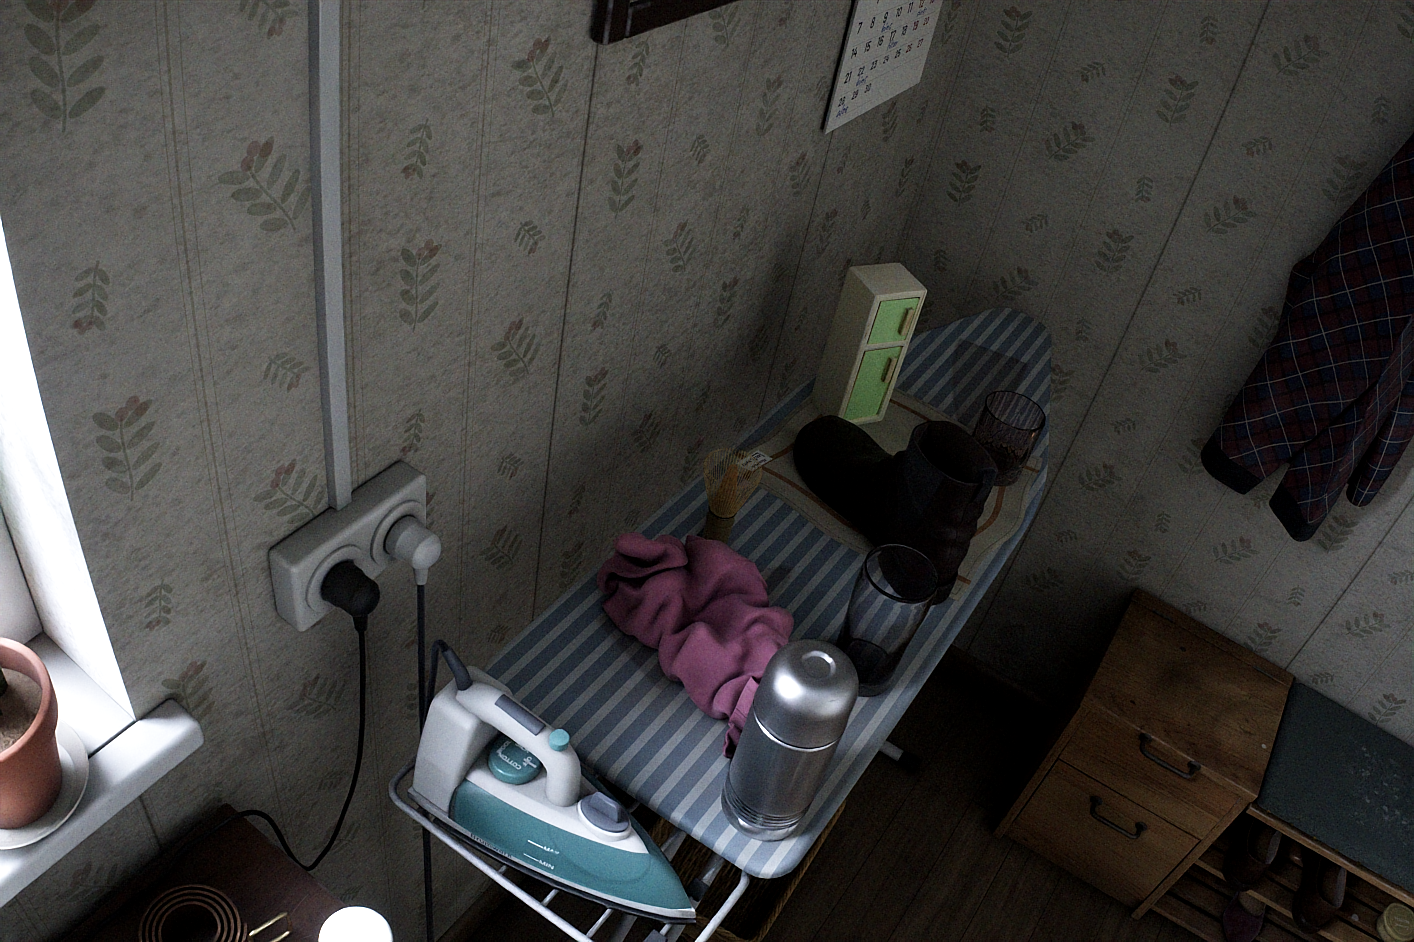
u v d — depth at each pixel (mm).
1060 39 1569
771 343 1605
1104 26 1522
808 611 1222
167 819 894
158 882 858
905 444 1468
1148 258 1665
